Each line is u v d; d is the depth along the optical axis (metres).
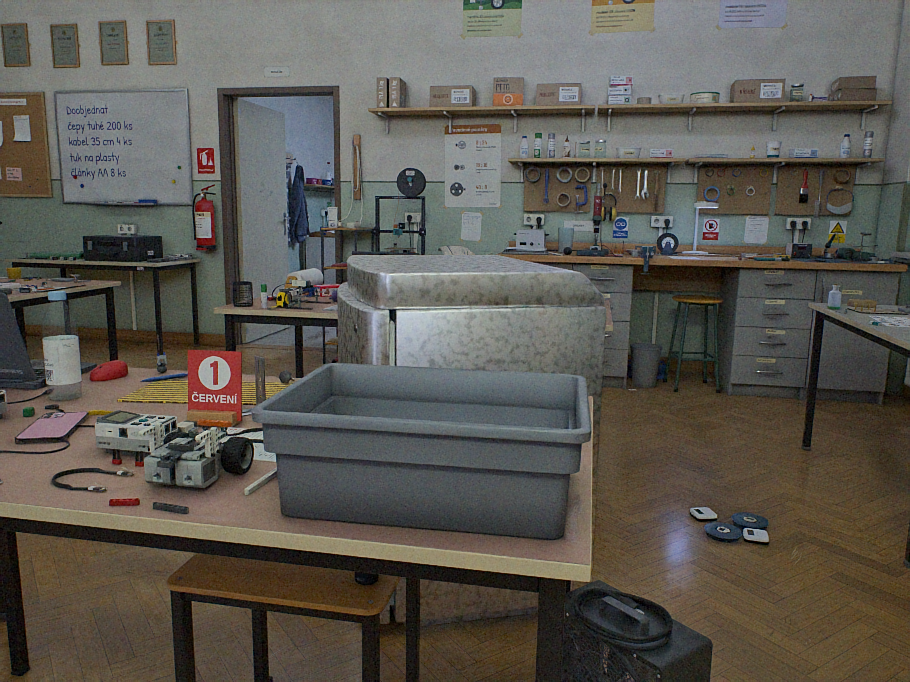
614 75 4.990
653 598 2.124
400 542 0.876
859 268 4.187
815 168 4.816
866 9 4.620
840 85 4.528
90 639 1.882
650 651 1.364
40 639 1.879
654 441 3.602
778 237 4.957
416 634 1.541
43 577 2.194
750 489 2.985
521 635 1.928
